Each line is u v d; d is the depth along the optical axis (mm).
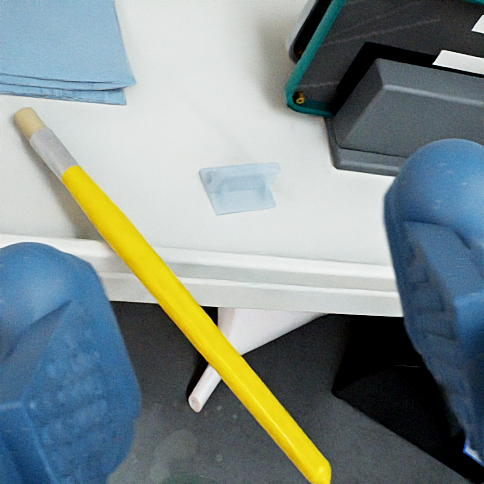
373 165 388
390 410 713
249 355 716
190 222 340
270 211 359
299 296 351
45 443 121
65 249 299
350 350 751
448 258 124
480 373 118
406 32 369
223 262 322
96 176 334
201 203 347
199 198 348
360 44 369
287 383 716
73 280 143
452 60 387
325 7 385
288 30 421
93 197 306
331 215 371
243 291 340
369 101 364
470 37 378
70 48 351
